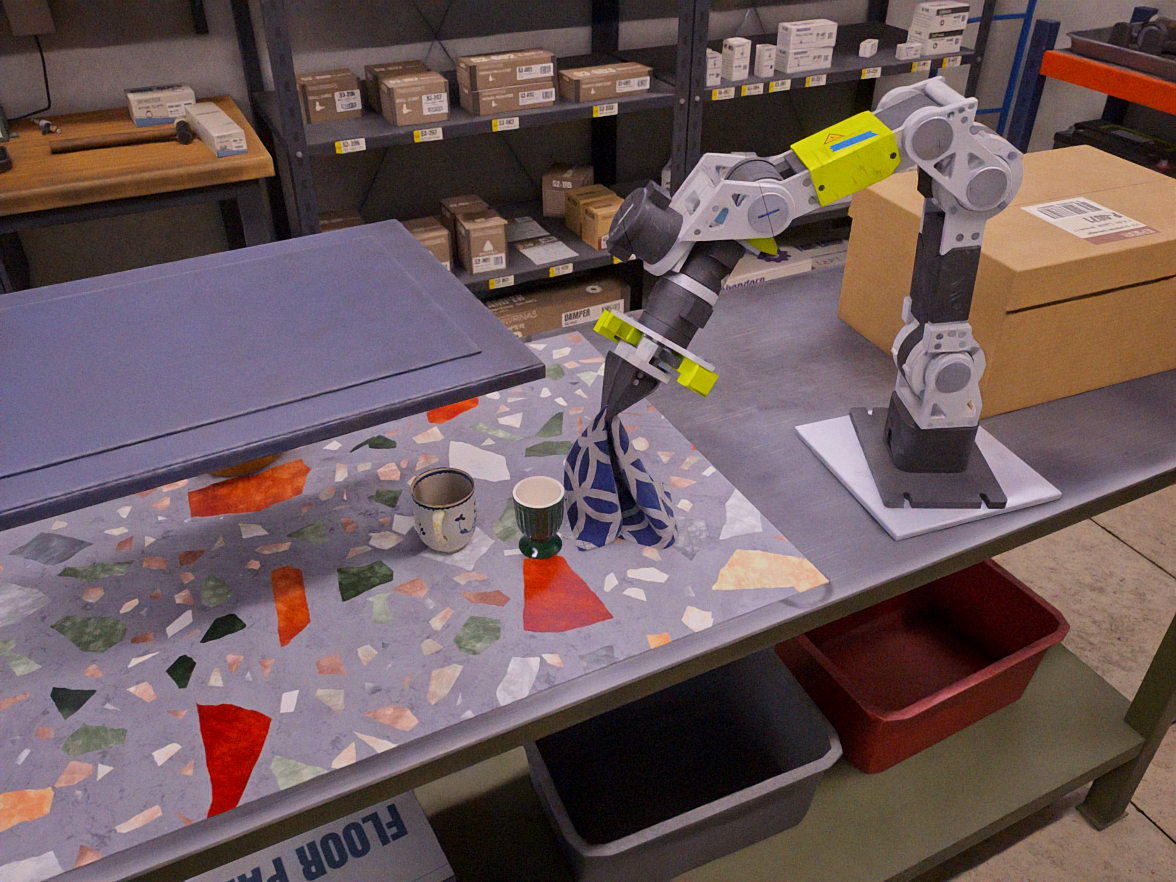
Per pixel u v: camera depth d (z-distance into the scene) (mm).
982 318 1107
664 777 1508
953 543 973
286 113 1927
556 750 1532
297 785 737
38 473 655
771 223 855
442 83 2076
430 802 1474
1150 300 1162
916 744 1522
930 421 1001
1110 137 2606
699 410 1171
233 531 979
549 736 1509
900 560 951
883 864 1395
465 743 770
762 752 1548
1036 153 1357
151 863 684
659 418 1154
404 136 2063
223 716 788
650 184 872
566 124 2720
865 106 3139
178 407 718
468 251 2319
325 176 2490
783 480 1057
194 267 924
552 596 905
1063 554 2311
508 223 2620
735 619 884
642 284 3134
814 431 1120
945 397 985
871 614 1772
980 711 1580
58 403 722
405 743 769
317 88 2063
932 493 1011
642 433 1128
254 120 2311
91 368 764
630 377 896
